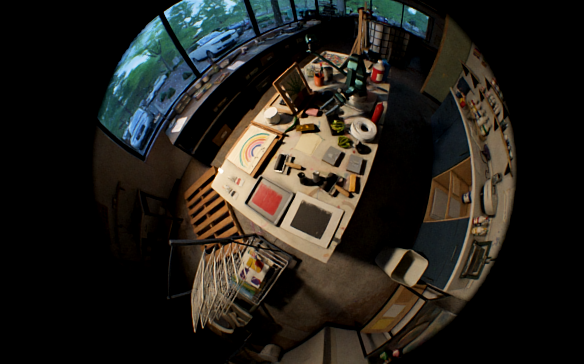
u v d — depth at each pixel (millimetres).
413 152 1479
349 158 771
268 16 8076
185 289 1042
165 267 1195
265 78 2038
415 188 1318
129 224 624
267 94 2192
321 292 1064
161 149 1283
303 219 679
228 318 591
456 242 416
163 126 1186
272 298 1073
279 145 861
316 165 782
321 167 774
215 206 1466
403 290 707
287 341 694
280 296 1081
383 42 1708
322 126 871
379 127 820
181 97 1162
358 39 1255
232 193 780
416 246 944
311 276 1158
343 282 1082
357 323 766
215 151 1898
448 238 539
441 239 625
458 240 403
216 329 471
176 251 1352
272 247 1325
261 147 836
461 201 708
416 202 1257
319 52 2692
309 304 1009
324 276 1141
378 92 944
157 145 1185
